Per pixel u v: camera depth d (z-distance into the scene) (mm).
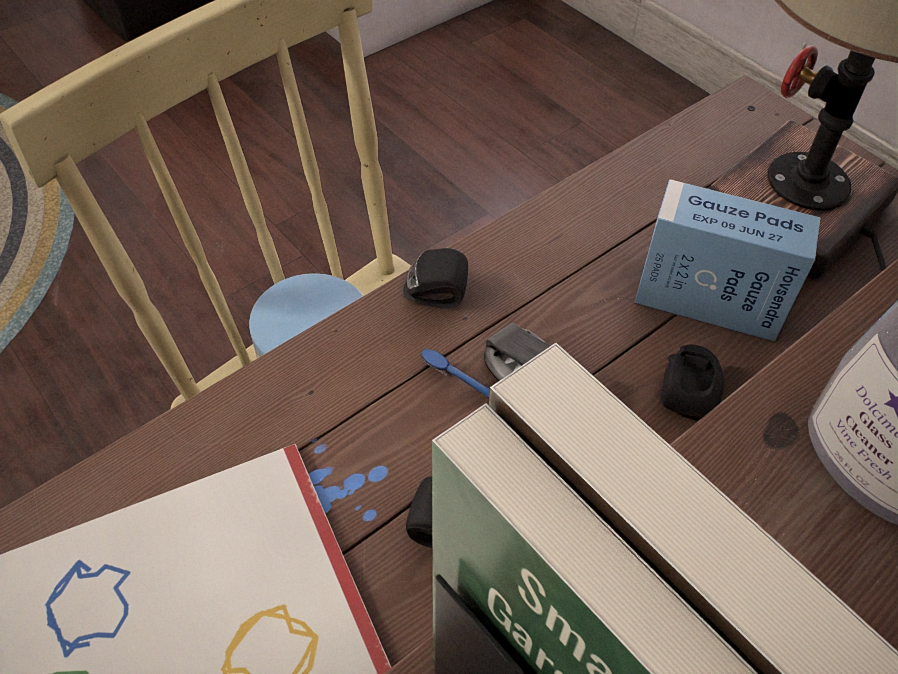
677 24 2152
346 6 950
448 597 297
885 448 418
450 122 2097
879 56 623
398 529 650
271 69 2217
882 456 422
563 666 258
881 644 209
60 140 788
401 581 625
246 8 866
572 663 250
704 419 486
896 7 598
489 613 290
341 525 651
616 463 239
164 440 692
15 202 1907
